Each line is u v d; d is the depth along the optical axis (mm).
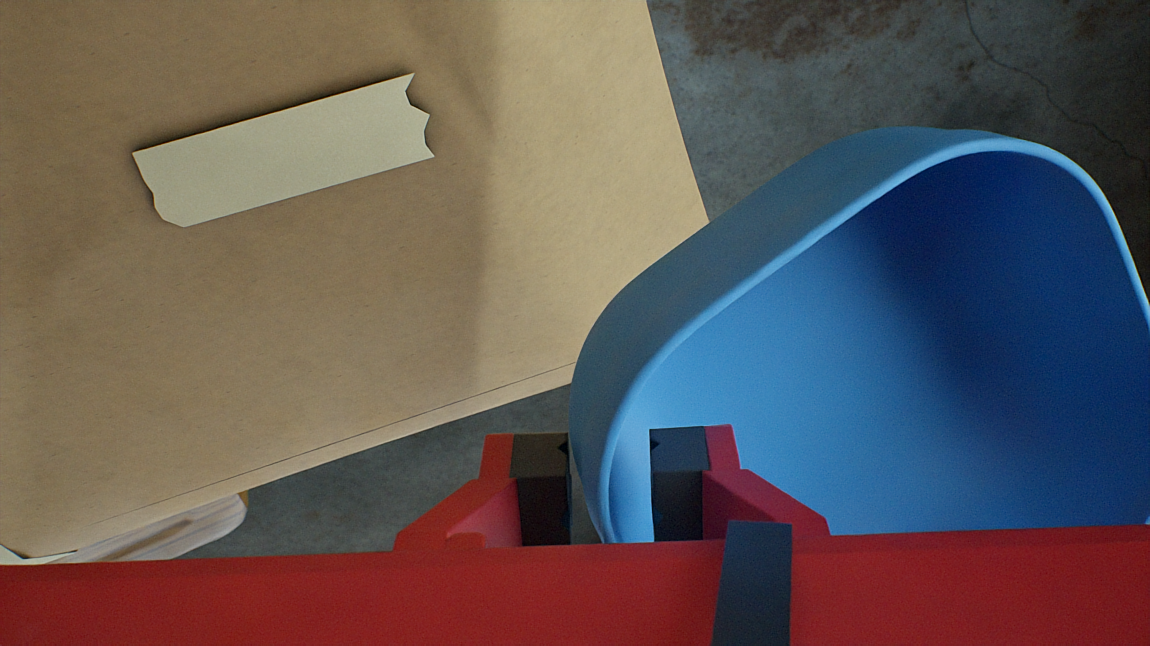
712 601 159
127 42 240
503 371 346
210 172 268
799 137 1615
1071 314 233
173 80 249
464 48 259
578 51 282
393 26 250
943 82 1591
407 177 282
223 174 269
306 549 2154
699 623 155
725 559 162
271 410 338
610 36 287
